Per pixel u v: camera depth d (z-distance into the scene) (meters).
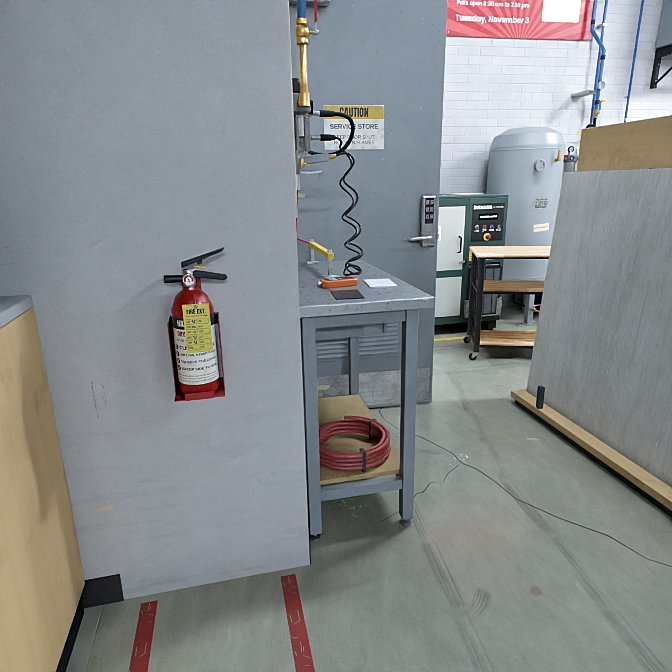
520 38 4.527
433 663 1.408
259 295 1.474
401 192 2.636
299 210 2.562
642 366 2.179
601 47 4.480
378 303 1.639
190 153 1.332
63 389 1.422
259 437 1.596
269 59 1.315
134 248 1.364
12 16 1.175
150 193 1.336
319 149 2.500
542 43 4.589
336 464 1.913
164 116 1.296
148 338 1.436
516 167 4.233
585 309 2.506
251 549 1.700
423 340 2.892
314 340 1.667
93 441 1.481
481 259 3.491
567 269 2.632
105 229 1.336
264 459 1.621
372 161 2.565
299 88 1.616
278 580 1.704
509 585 1.669
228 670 1.400
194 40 1.266
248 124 1.344
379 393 2.930
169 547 1.629
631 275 2.234
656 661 1.411
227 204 1.387
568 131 4.871
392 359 2.888
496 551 1.819
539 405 2.743
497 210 4.117
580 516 2.000
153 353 1.451
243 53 1.298
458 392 3.168
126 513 1.565
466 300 4.249
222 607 1.603
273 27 1.297
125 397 1.467
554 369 2.733
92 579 1.594
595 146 2.564
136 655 1.451
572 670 1.386
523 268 4.429
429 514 2.022
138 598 1.646
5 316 1.171
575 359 2.576
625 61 4.811
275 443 1.615
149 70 1.262
